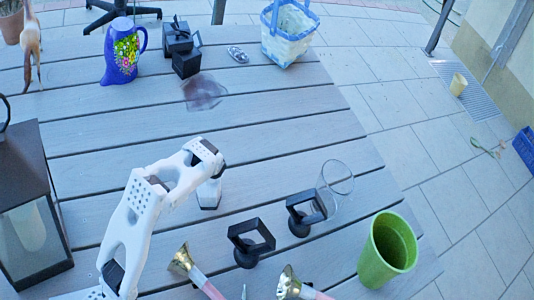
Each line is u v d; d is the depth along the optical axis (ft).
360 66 8.880
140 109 2.645
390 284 2.221
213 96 2.954
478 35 10.666
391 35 10.767
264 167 2.605
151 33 3.288
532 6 8.413
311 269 2.169
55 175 2.084
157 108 2.697
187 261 1.854
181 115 2.717
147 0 8.290
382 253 2.270
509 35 9.409
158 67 3.001
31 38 2.246
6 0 6.039
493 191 7.227
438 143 7.747
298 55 3.458
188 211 2.213
